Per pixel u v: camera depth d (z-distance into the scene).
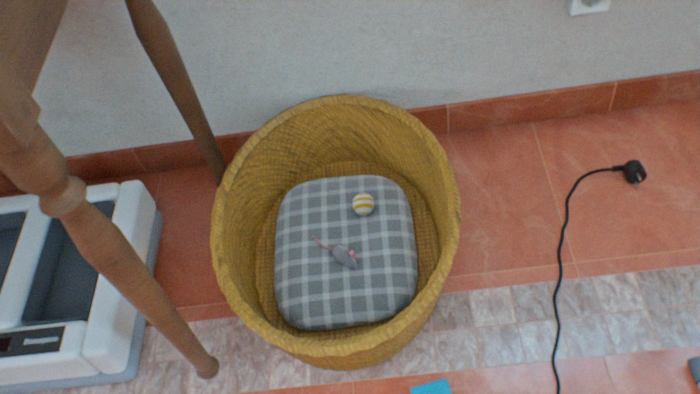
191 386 1.035
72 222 0.673
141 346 1.074
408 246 1.078
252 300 1.049
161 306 0.841
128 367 1.026
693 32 1.127
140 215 1.129
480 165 1.227
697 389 0.918
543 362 0.975
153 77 1.149
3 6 0.585
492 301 1.049
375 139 1.204
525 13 1.076
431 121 1.259
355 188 1.159
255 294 1.088
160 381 1.049
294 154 1.218
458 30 1.098
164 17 1.047
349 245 1.089
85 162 1.306
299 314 1.030
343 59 1.137
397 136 1.158
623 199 1.132
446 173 1.024
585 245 1.087
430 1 1.048
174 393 1.032
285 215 1.152
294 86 1.183
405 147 1.158
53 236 1.132
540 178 1.187
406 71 1.167
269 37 1.090
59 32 1.061
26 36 0.616
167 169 1.337
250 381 1.026
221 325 1.096
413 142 1.127
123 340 1.007
